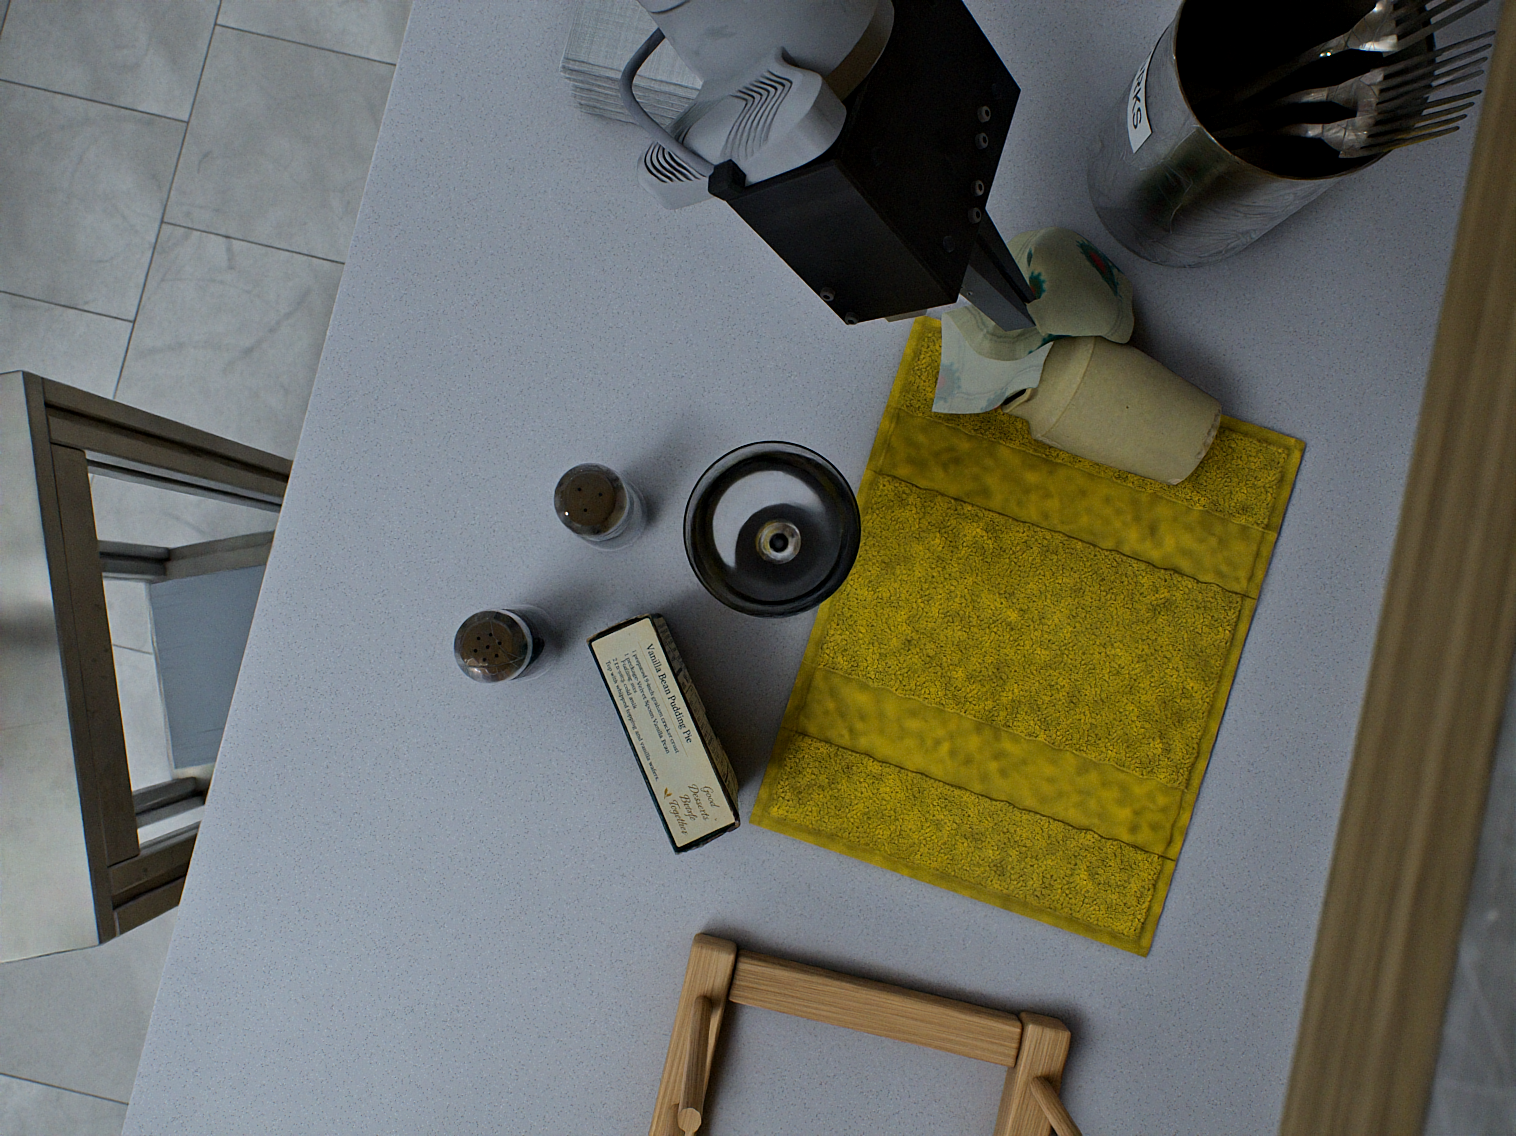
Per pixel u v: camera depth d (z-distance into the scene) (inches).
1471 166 6.59
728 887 23.11
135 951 58.49
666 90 21.96
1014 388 21.44
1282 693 23.37
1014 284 20.11
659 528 23.52
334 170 60.87
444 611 23.41
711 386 23.69
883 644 23.26
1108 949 23.06
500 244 23.85
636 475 23.58
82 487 26.10
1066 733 23.17
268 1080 22.86
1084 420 21.27
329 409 23.64
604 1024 22.94
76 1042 58.22
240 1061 22.88
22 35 61.24
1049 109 24.06
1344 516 23.59
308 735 23.25
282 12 61.36
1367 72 20.37
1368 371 23.76
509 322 23.76
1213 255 22.95
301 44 61.26
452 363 23.70
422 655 23.35
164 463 30.00
